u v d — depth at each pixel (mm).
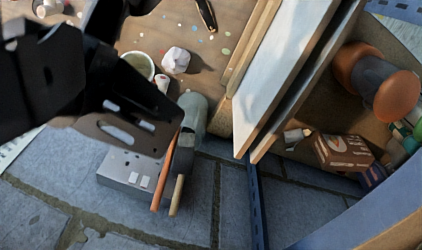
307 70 208
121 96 131
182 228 314
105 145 380
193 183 398
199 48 404
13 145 277
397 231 131
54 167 294
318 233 205
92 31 97
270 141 251
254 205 380
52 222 229
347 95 436
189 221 329
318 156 488
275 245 345
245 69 363
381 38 342
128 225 282
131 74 129
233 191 419
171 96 478
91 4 86
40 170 277
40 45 54
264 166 522
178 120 138
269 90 233
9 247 171
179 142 382
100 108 131
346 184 606
